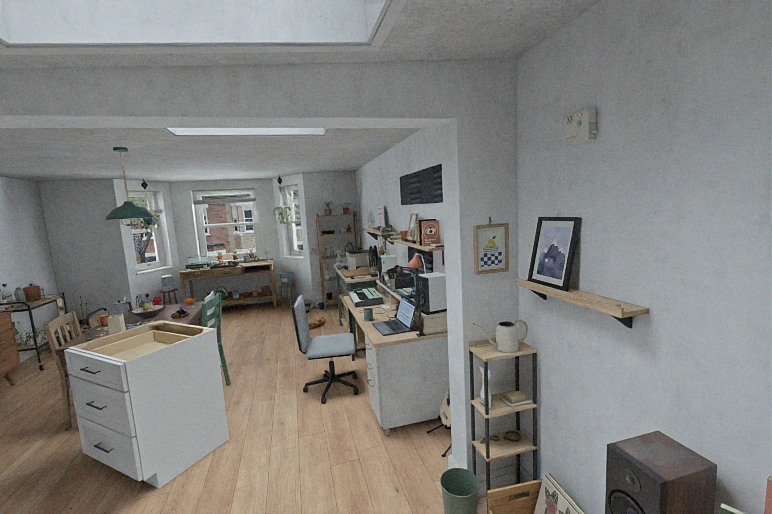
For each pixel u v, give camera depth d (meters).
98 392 2.236
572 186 1.543
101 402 2.259
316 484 2.228
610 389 1.446
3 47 1.141
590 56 1.397
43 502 2.211
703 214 1.065
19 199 4.798
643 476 1.030
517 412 2.028
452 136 1.836
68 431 2.962
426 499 2.066
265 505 2.090
